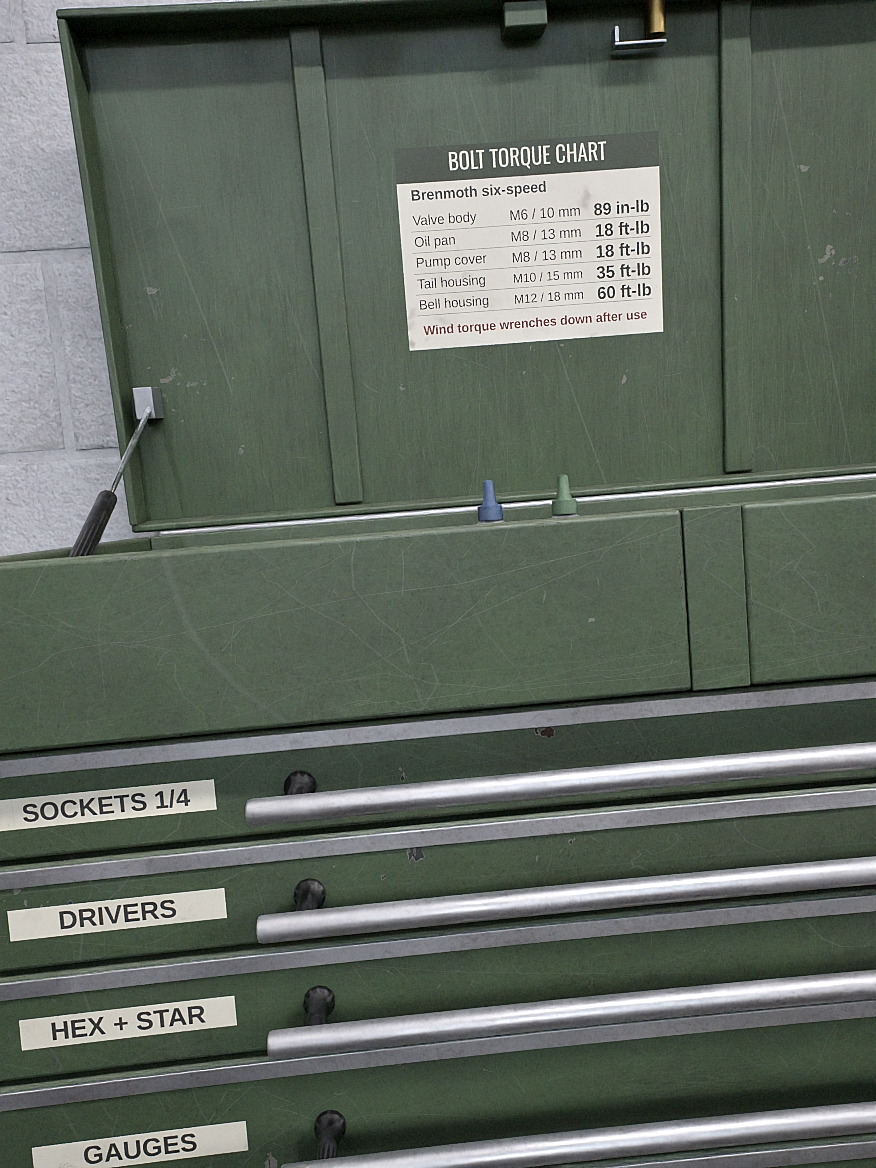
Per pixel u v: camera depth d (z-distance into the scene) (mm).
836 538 472
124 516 993
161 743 482
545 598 467
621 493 945
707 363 962
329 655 464
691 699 492
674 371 962
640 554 468
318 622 462
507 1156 464
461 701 469
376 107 902
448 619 466
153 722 462
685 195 932
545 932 498
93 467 988
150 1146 497
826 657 477
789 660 476
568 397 960
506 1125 507
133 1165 498
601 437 969
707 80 915
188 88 890
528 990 501
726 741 496
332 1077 500
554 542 465
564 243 933
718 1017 507
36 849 482
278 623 461
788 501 471
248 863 487
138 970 489
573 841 496
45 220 966
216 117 895
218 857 486
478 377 951
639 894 456
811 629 475
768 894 511
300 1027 461
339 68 894
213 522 925
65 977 487
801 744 498
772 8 908
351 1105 501
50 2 951
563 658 470
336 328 927
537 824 493
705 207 935
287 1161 502
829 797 500
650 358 958
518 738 491
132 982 489
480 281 935
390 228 921
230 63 888
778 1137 470
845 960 509
